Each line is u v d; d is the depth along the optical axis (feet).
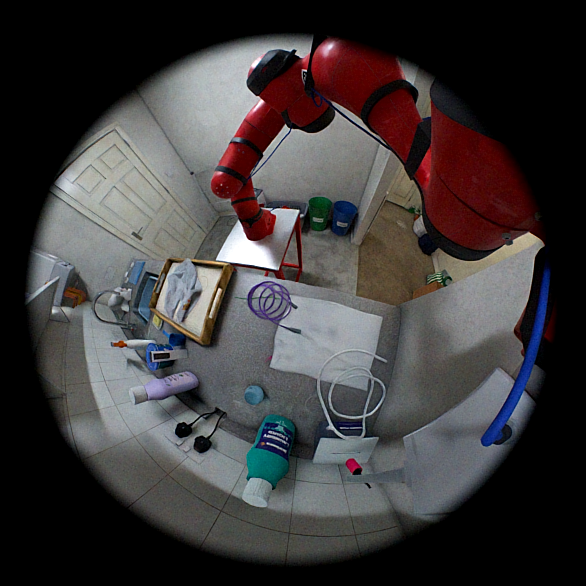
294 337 1.324
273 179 3.814
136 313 1.870
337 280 4.510
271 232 1.965
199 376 1.300
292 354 1.285
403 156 0.212
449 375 0.440
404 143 0.168
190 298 1.398
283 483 0.447
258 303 1.467
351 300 1.365
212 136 1.852
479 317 0.313
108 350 0.763
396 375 1.064
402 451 0.435
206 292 1.483
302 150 2.493
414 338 0.978
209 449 0.594
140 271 2.046
